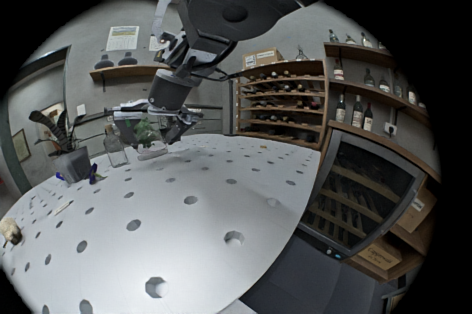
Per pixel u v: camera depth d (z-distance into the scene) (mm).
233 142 353
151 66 488
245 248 52
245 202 86
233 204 85
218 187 108
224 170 144
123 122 116
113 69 335
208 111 800
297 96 538
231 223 68
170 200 92
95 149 436
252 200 88
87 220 63
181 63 70
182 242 57
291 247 606
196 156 209
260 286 412
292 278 406
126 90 599
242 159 185
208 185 112
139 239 56
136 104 107
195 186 111
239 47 606
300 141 627
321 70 273
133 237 57
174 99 114
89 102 440
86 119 318
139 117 126
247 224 67
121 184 121
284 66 416
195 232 63
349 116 368
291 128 836
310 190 94
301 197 86
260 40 407
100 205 82
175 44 51
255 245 53
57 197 88
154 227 66
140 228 64
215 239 58
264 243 53
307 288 310
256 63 513
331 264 378
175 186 112
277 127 942
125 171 166
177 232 63
